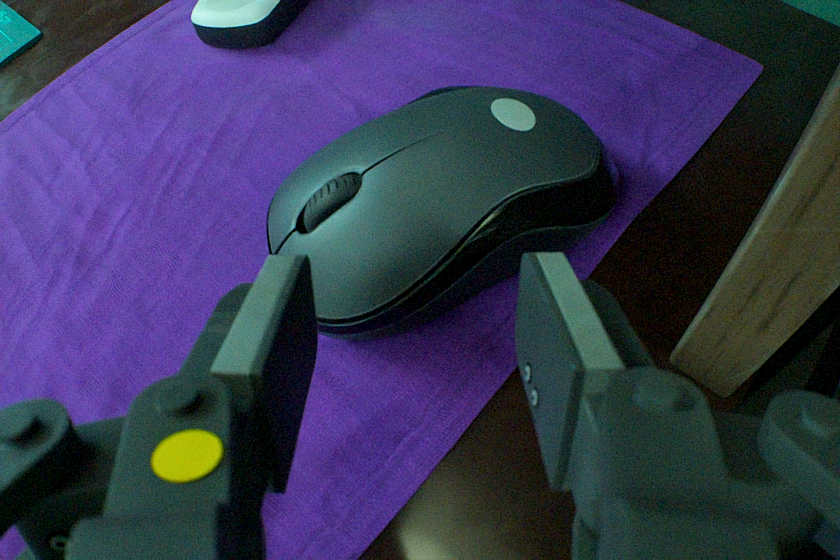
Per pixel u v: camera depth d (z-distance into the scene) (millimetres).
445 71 204
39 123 221
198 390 63
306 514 128
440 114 138
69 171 201
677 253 155
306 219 140
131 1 270
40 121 222
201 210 181
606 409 60
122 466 52
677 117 182
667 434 56
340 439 137
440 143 132
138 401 61
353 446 136
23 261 179
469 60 207
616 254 157
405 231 130
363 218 132
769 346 107
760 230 89
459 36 215
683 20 212
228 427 58
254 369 69
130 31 250
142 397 62
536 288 90
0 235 188
